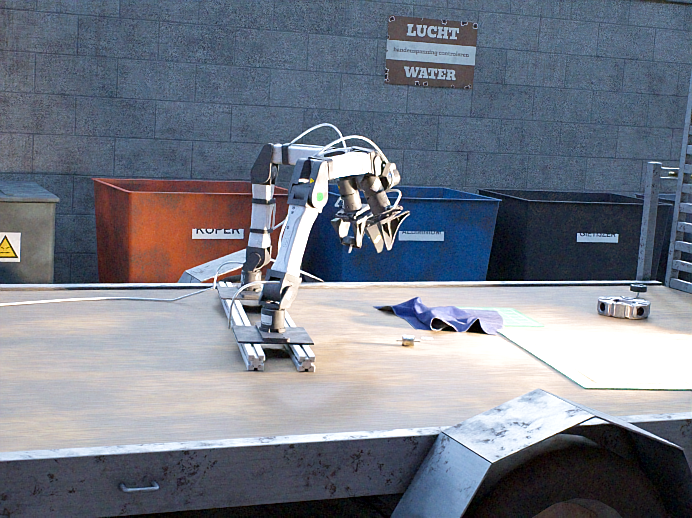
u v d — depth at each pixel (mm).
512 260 6613
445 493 2339
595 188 7871
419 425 2558
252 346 3059
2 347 3020
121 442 2310
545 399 2476
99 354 3011
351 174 3278
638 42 7825
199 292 3741
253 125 6903
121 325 3370
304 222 3160
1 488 2132
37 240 5382
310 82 6996
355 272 6067
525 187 7665
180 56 6678
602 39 7716
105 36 6503
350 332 3474
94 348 3072
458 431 2440
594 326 3806
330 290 4159
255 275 3717
